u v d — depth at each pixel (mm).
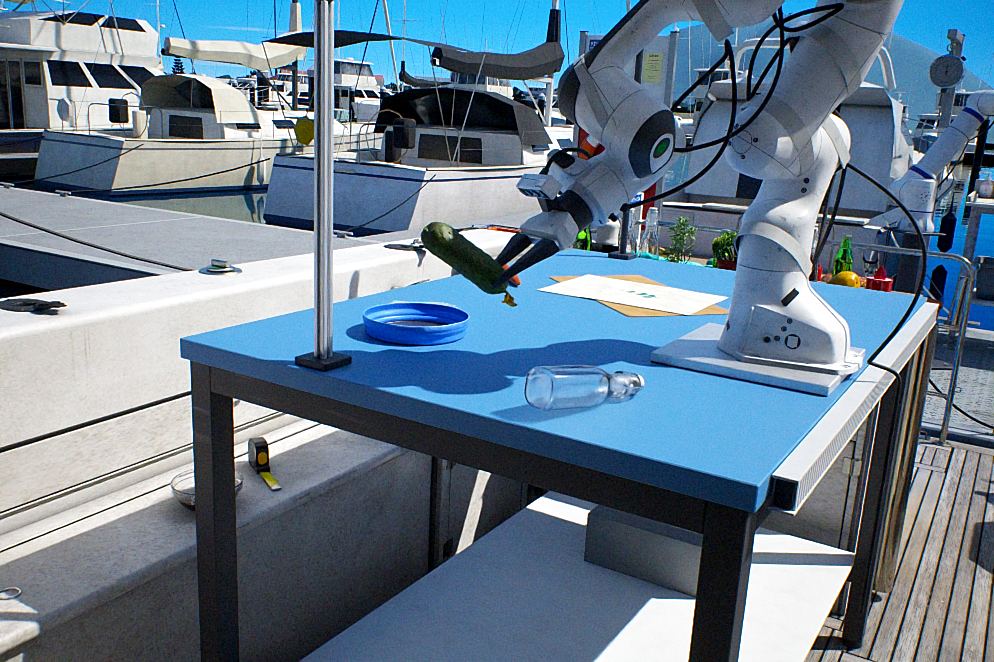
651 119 1210
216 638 1558
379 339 1485
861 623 2289
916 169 5099
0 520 1678
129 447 1901
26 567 1569
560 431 1115
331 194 1281
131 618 1604
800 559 2265
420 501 2374
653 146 1226
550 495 2563
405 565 2364
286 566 1948
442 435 1212
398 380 1285
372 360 1376
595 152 7023
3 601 1463
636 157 1236
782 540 2362
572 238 1263
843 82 1299
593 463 1086
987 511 3189
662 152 1253
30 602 1464
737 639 1072
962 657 2300
